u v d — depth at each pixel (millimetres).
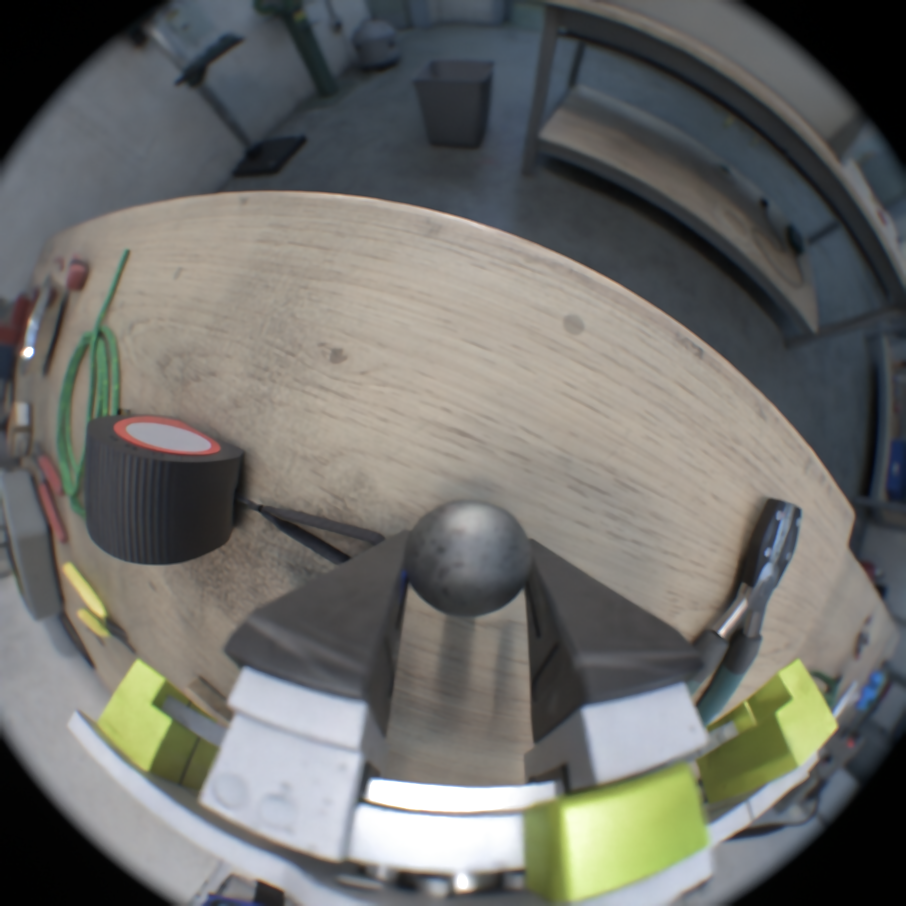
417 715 111
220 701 115
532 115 624
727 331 916
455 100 677
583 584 65
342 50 775
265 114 881
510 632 107
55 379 138
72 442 131
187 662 122
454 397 107
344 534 100
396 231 107
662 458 102
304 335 110
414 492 108
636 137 680
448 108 729
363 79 992
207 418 115
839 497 89
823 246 761
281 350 111
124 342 121
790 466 95
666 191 687
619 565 104
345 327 109
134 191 553
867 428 782
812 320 635
